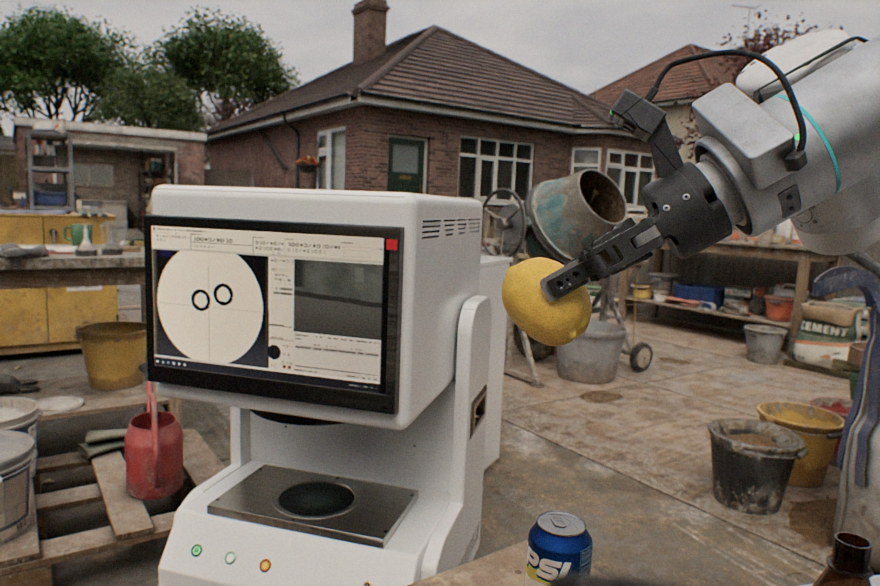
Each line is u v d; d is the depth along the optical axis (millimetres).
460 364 1401
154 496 1843
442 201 1230
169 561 1311
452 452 1432
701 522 2141
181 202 1174
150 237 1170
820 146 481
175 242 1160
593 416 3207
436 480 1499
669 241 553
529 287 555
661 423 3137
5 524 1577
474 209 1502
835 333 4189
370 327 1072
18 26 29809
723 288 5616
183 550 1317
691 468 2587
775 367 4423
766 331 4693
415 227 1070
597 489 2372
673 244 541
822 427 2349
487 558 762
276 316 1120
